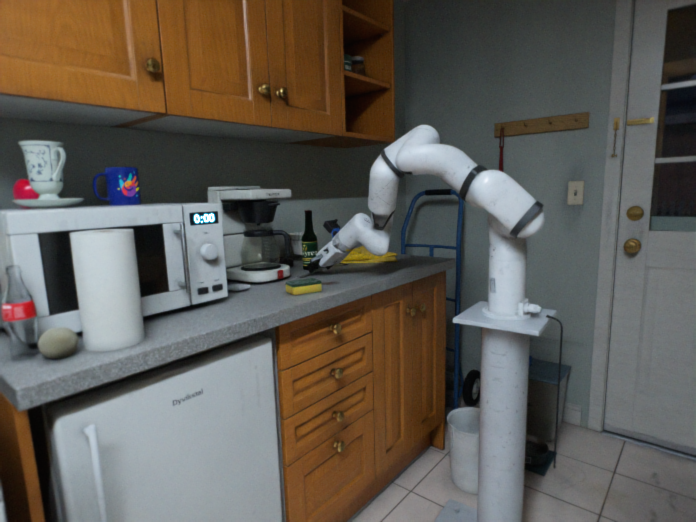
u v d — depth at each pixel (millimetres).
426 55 2448
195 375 962
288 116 1465
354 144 1996
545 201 2158
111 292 831
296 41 1466
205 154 1592
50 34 931
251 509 1122
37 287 858
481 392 1222
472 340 2520
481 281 2432
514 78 2168
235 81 1295
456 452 1734
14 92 891
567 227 2111
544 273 2210
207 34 1213
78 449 789
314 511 1351
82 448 794
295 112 1488
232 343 1110
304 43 1495
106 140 1329
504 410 1169
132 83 1068
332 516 1411
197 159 1569
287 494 1245
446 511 1618
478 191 1024
